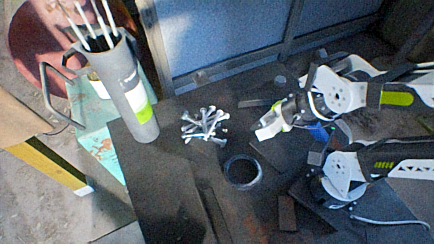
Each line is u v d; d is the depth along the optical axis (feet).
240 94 2.187
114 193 4.759
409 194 4.601
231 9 4.485
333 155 1.331
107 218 4.522
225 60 5.519
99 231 4.408
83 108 3.141
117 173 3.961
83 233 4.394
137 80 1.436
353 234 1.582
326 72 1.111
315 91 1.253
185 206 1.704
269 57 6.195
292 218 1.626
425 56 6.036
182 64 5.119
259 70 2.333
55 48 3.864
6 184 4.901
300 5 4.977
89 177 4.791
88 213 4.574
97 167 5.044
